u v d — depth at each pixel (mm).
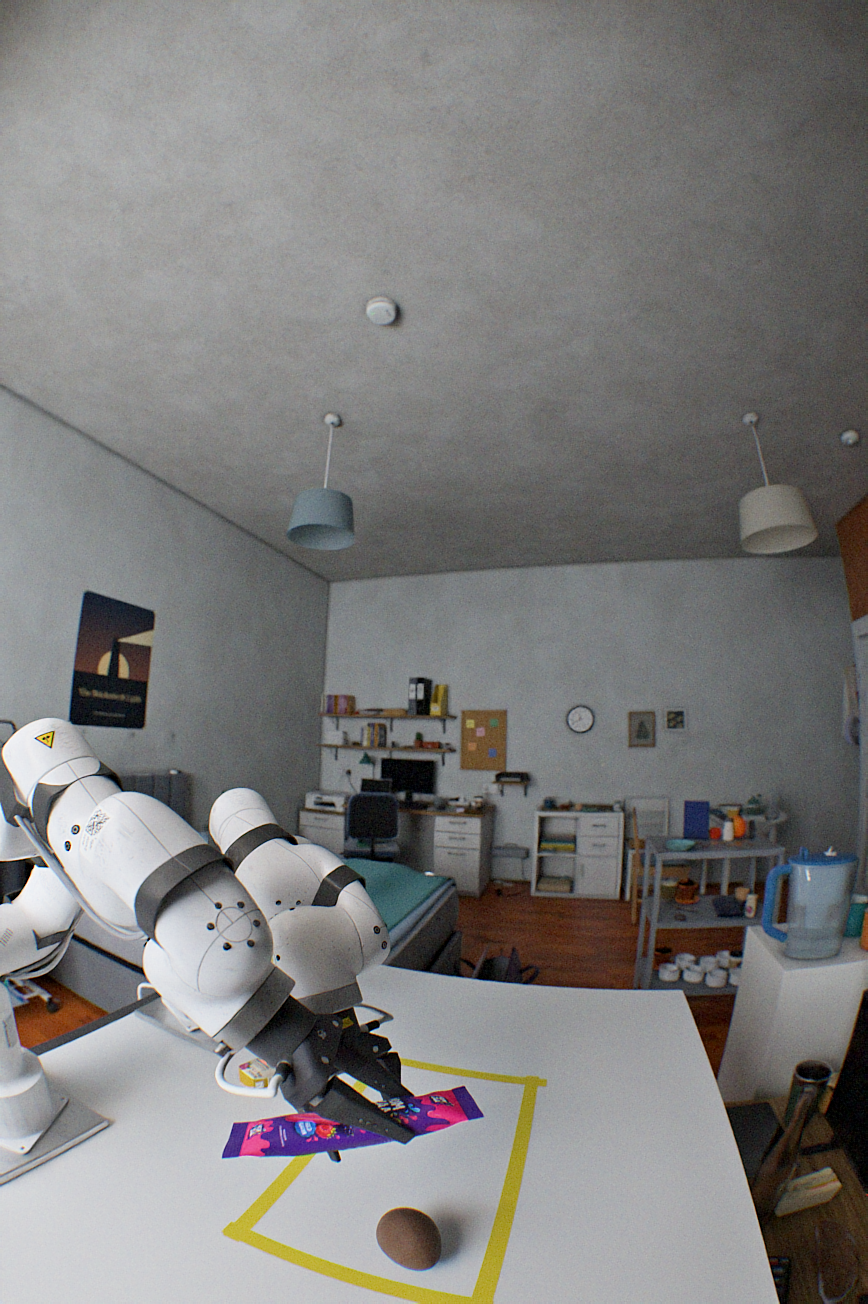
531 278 1537
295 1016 302
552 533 3988
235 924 285
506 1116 489
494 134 962
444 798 4708
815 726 3665
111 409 2278
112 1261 177
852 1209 274
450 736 4793
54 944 451
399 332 1875
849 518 2954
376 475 3154
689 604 4243
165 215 1191
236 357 1994
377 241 1401
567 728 4444
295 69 735
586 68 691
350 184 1161
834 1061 675
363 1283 216
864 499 2691
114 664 2770
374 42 665
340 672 5293
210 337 1846
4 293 1332
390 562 4857
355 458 2941
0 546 2024
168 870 285
